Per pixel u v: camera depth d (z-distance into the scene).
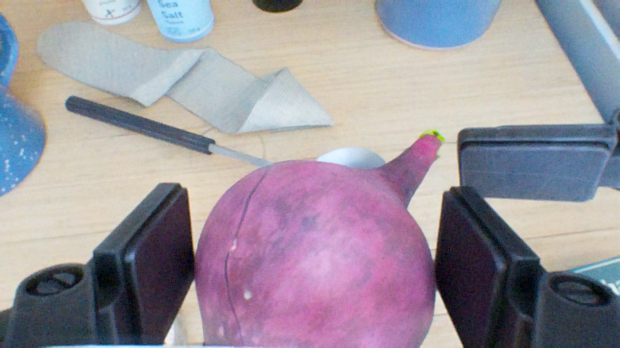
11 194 0.355
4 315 0.075
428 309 0.108
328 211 0.103
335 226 0.101
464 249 0.099
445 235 0.113
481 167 0.131
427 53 0.416
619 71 0.382
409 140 0.366
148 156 0.369
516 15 0.438
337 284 0.095
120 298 0.081
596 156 0.114
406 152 0.148
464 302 0.098
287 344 0.097
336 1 0.460
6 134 0.335
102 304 0.078
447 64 0.408
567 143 0.115
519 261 0.079
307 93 0.376
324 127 0.377
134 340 0.088
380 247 0.101
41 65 0.429
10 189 0.353
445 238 0.113
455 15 0.375
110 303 0.078
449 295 0.109
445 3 0.365
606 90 0.400
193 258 0.124
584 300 0.071
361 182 0.116
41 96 0.408
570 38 0.442
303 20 0.447
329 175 0.114
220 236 0.110
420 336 0.107
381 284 0.098
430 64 0.409
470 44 0.420
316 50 0.424
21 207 0.348
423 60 0.412
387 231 0.105
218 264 0.106
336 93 0.396
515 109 0.378
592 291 0.076
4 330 0.071
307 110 0.361
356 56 0.418
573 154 0.116
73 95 0.390
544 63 0.404
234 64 0.416
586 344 0.061
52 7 0.473
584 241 0.316
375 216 0.106
